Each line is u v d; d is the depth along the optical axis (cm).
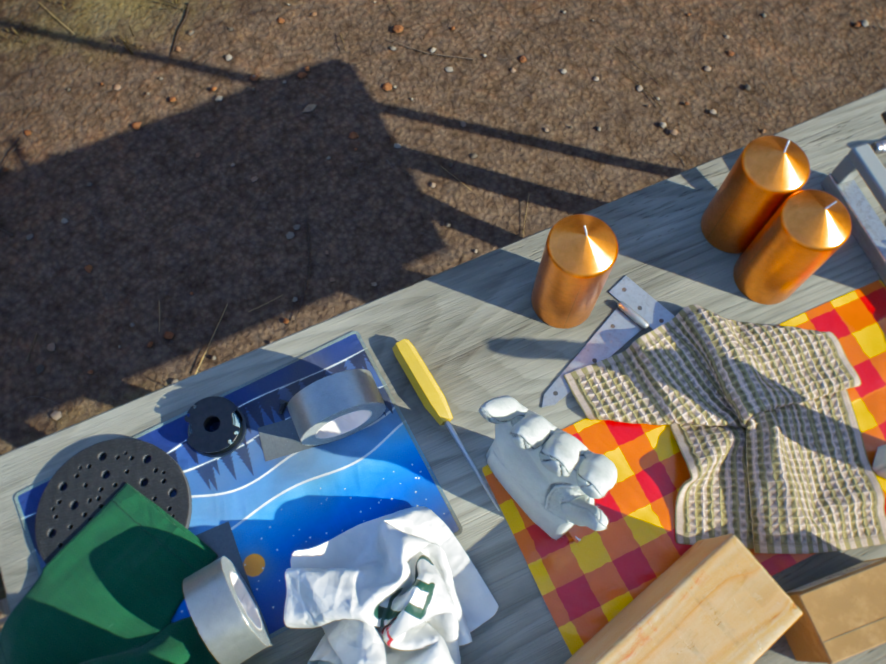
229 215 176.9
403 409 81.3
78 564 73.5
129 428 80.2
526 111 188.9
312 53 195.6
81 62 193.0
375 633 67.1
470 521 77.0
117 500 75.9
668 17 200.6
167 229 175.4
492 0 202.6
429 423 80.8
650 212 90.6
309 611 66.8
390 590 66.5
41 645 71.7
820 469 79.0
